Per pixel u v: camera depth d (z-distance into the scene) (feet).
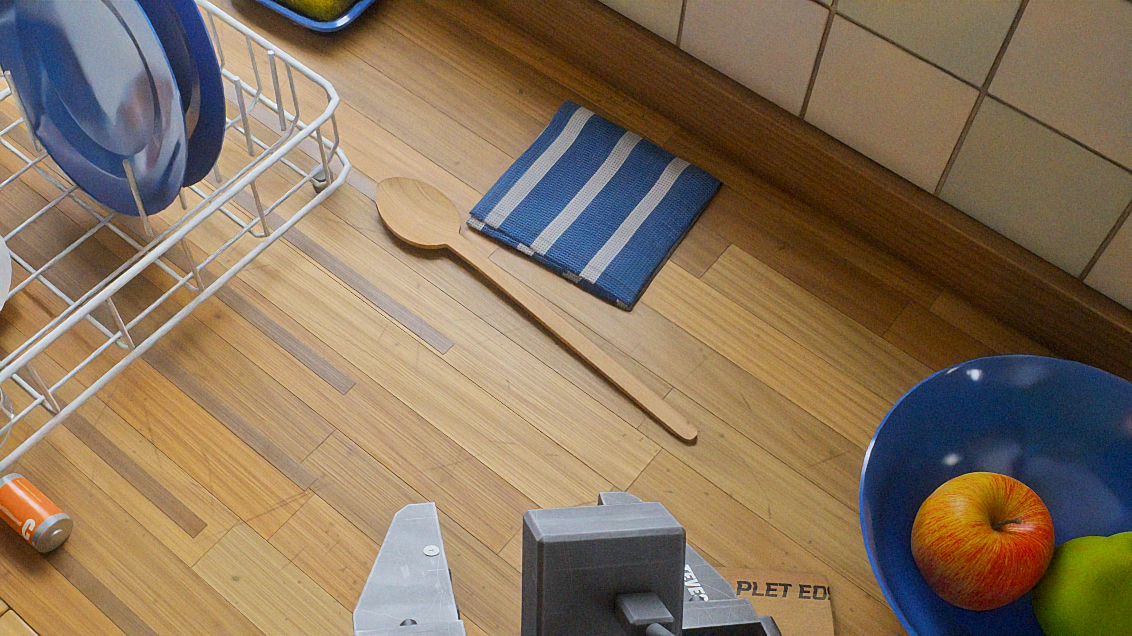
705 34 2.890
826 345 2.777
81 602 2.396
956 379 2.441
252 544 2.472
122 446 2.580
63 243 2.858
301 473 2.560
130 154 2.706
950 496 2.256
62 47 2.669
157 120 2.564
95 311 2.758
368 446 2.600
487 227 2.905
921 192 2.775
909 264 2.899
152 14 2.587
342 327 2.759
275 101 3.119
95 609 2.389
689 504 2.553
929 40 2.474
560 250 2.864
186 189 2.956
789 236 2.942
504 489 2.557
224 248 2.775
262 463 2.570
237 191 2.574
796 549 2.507
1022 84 2.399
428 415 2.645
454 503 2.536
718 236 2.934
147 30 2.407
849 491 2.582
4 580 2.414
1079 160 2.436
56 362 2.686
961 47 2.434
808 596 2.434
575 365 2.726
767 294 2.848
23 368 2.672
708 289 2.850
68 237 2.867
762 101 2.910
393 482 2.557
